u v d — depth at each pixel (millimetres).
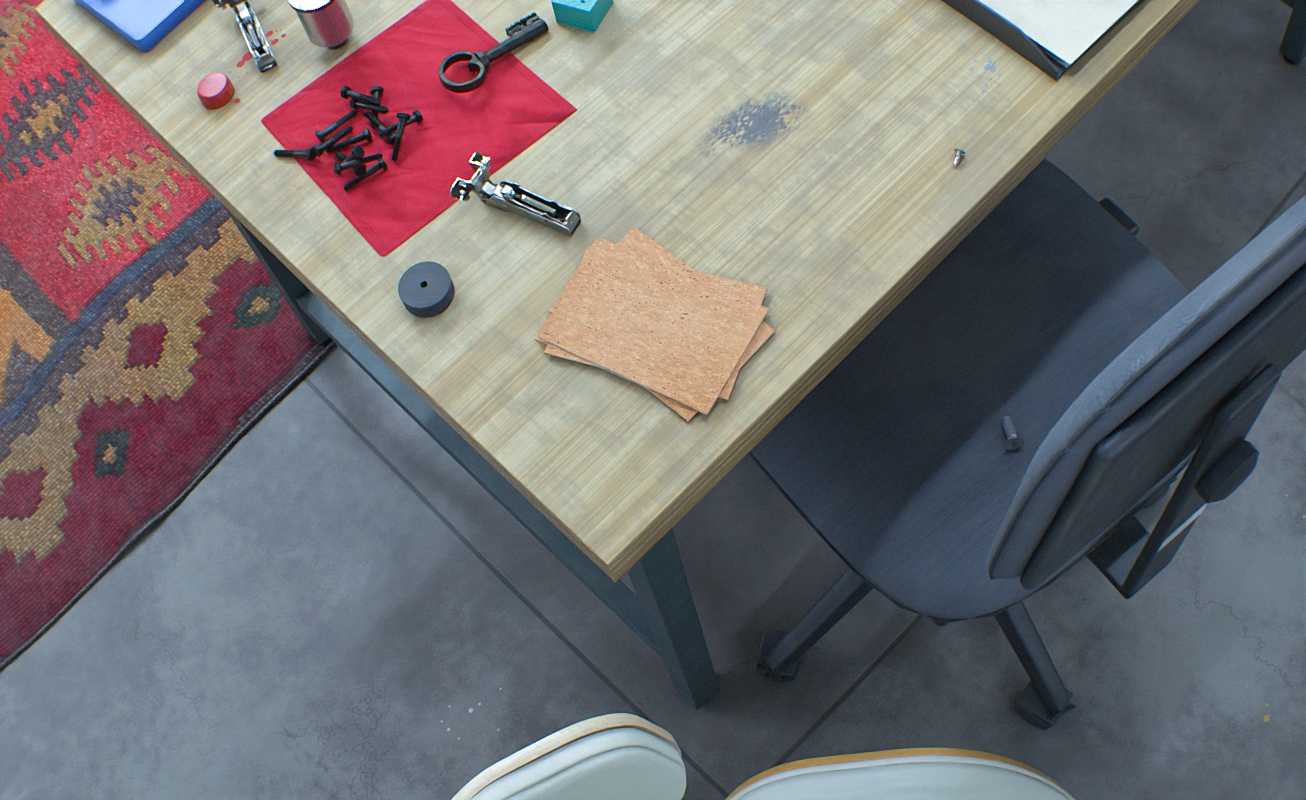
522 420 1100
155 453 1993
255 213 1218
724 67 1218
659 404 1091
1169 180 1978
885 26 1217
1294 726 1637
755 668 1764
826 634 1770
